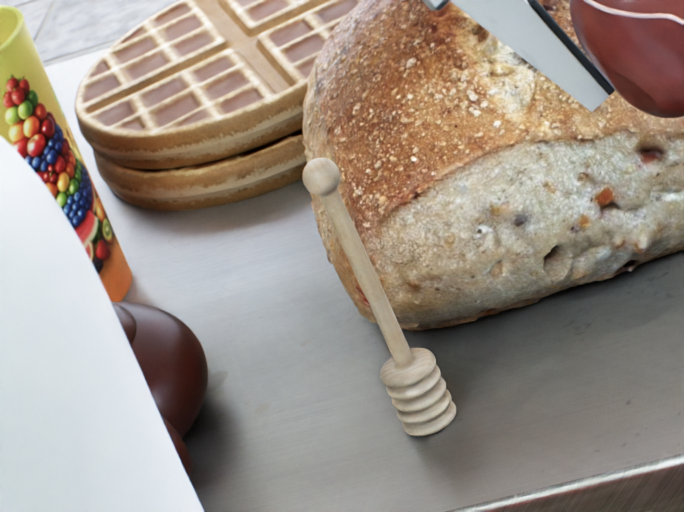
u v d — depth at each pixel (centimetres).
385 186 72.2
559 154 71.5
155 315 77.1
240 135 89.6
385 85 74.1
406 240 72.0
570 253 72.6
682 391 68.1
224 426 75.8
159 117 92.5
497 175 71.4
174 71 96.5
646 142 71.6
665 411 67.5
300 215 87.9
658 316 72.3
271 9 98.6
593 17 49.8
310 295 81.8
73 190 83.7
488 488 67.2
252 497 71.4
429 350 70.6
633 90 50.9
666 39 49.4
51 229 25.6
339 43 79.1
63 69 111.6
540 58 51.7
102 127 93.0
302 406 75.2
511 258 72.2
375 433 72.1
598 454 66.8
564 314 74.4
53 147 82.5
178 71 96.5
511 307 75.3
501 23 51.2
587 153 71.4
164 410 73.5
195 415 75.3
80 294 25.9
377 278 68.2
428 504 67.6
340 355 77.2
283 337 79.8
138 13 334.0
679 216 72.6
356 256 67.4
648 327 71.9
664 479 65.6
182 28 100.4
